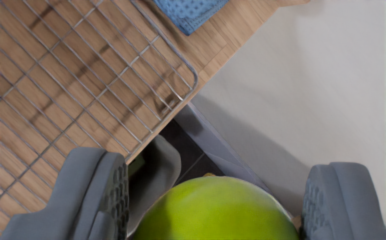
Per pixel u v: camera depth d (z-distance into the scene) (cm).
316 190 10.5
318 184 10.5
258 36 64.5
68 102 44.5
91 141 45.6
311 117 72.1
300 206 116.9
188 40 47.8
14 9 41.9
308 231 10.9
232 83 85.8
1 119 40.8
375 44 47.4
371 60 49.9
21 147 43.5
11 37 40.3
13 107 41.0
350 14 46.6
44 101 43.7
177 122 142.3
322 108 67.0
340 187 10.1
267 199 11.2
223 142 121.0
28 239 8.6
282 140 89.6
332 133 70.9
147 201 125.0
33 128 41.8
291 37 58.3
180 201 10.9
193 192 11.0
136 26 43.8
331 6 47.9
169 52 47.2
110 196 10.0
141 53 44.4
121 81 45.9
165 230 10.6
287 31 57.9
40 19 40.9
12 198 41.8
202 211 10.5
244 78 79.8
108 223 9.2
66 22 41.7
